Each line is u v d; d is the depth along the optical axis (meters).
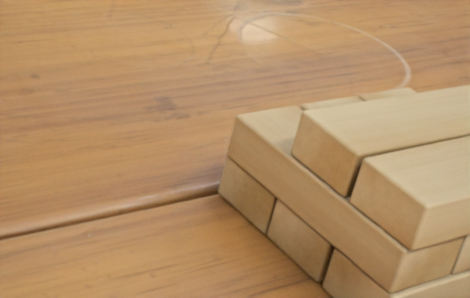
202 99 0.427
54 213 0.342
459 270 0.333
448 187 0.313
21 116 0.386
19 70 0.414
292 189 0.341
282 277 0.339
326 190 0.330
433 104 0.358
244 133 0.354
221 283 0.330
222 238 0.350
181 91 0.428
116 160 0.375
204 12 0.498
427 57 0.510
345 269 0.329
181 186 0.370
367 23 0.529
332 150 0.326
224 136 0.406
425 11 0.559
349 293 0.330
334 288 0.334
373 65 0.489
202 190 0.373
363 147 0.323
